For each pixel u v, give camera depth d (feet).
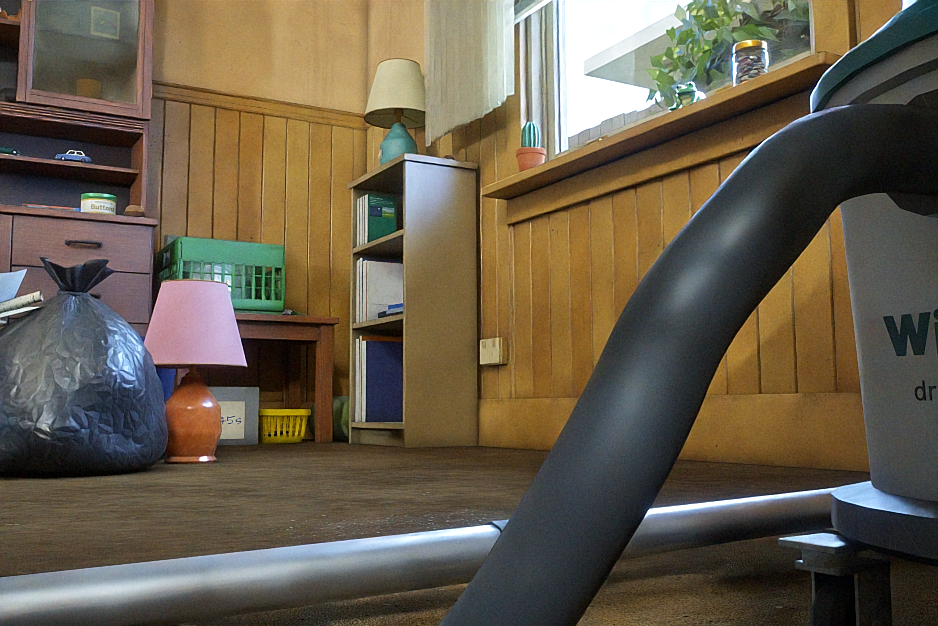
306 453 8.380
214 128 11.921
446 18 9.893
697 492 4.429
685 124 6.992
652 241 7.593
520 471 5.933
